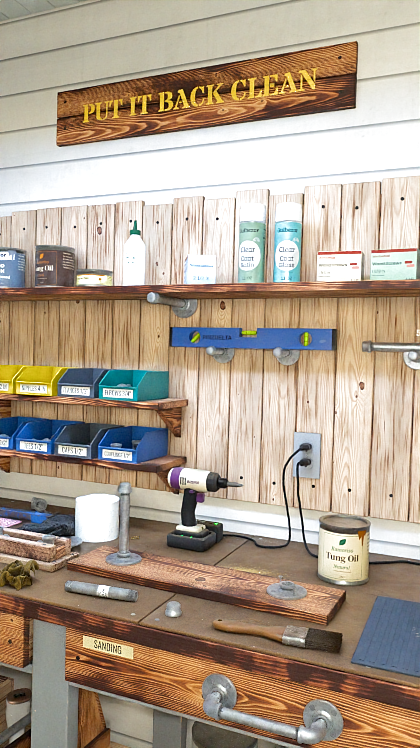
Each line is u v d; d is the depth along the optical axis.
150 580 1.279
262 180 1.658
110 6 1.835
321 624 1.126
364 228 1.535
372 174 1.545
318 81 1.576
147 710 1.827
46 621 1.196
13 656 1.255
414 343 1.444
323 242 1.577
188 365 1.732
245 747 1.520
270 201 1.630
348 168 1.568
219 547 1.562
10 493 2.015
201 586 1.245
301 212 1.514
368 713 0.975
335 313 1.568
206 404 1.713
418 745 0.946
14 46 1.977
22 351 1.961
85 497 1.640
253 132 1.666
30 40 1.952
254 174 1.667
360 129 1.554
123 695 1.153
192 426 1.731
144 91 1.776
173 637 1.087
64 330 1.896
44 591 1.245
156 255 1.766
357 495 1.553
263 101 1.635
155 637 1.101
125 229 1.805
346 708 0.989
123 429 1.753
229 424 1.693
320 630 1.070
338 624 1.130
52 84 1.922
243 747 1.520
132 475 1.810
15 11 1.933
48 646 1.245
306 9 1.603
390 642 1.053
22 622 1.244
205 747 1.518
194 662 1.094
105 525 1.581
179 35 1.747
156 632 1.100
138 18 1.798
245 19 1.669
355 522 1.372
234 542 1.607
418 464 1.495
